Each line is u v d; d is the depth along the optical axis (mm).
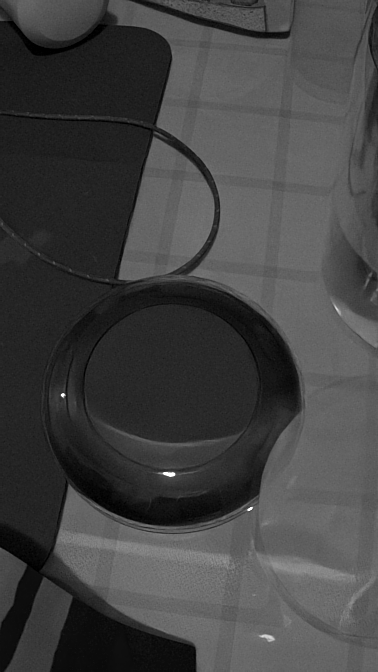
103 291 303
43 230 318
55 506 261
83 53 373
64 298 302
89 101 355
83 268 309
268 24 374
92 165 335
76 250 313
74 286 304
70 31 361
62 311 299
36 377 285
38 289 304
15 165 337
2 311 299
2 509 260
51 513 260
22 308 300
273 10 363
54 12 346
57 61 371
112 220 320
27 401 280
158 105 354
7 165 337
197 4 377
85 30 366
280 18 370
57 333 294
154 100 355
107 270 308
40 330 295
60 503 261
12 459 269
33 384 284
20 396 281
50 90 360
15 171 335
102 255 311
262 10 363
